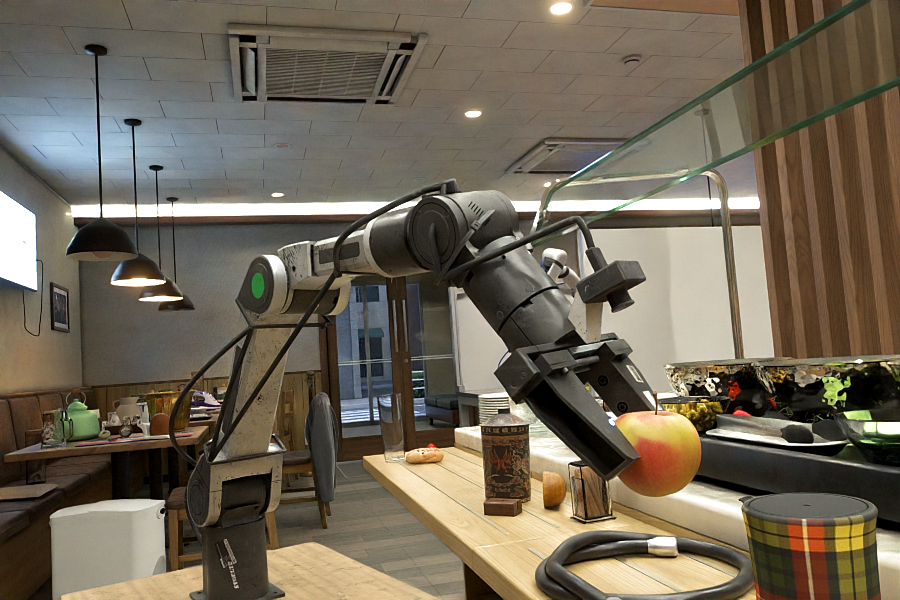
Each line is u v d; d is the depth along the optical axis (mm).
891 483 662
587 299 489
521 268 523
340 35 3442
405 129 5014
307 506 5114
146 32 3350
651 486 462
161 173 5686
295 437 7105
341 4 3214
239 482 839
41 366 5435
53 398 5289
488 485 1162
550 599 699
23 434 4485
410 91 4311
